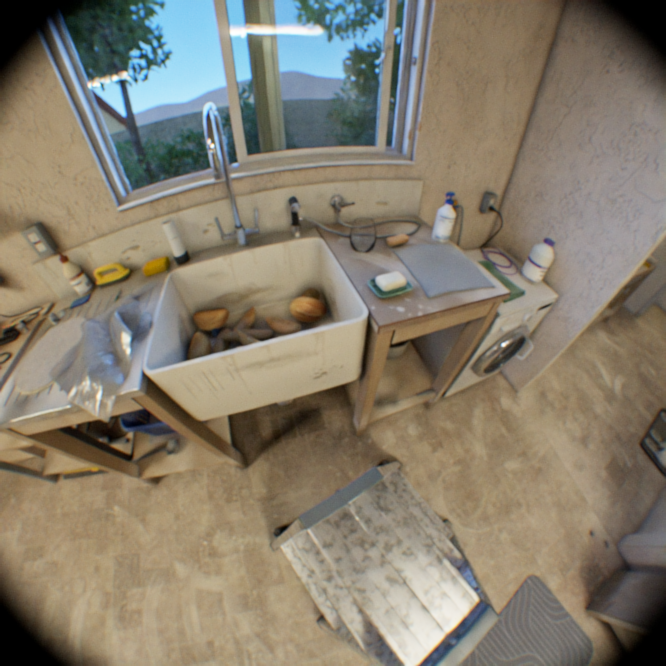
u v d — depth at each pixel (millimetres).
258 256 864
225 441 976
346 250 829
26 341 545
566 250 892
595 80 484
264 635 622
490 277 753
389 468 663
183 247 776
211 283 869
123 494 951
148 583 693
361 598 323
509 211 1142
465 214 1172
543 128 759
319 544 394
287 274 969
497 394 1425
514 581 720
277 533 844
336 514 437
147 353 522
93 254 671
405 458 1191
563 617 569
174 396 569
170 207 709
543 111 719
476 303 669
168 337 660
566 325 990
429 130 784
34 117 330
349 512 440
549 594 646
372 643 368
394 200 988
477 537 886
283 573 811
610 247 686
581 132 621
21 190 421
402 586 335
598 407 1287
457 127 792
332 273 829
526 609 626
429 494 1056
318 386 765
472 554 835
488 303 696
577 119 610
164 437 1033
